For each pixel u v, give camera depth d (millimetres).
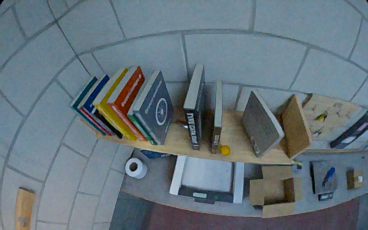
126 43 440
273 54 362
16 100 241
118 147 943
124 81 439
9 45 145
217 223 1355
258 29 310
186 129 630
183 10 315
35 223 225
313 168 750
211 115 656
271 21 275
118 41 437
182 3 297
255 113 456
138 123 437
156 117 498
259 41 342
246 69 445
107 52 484
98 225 645
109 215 779
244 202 782
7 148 196
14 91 227
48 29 304
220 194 642
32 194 264
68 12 306
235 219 1345
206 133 602
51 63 379
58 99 452
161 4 306
